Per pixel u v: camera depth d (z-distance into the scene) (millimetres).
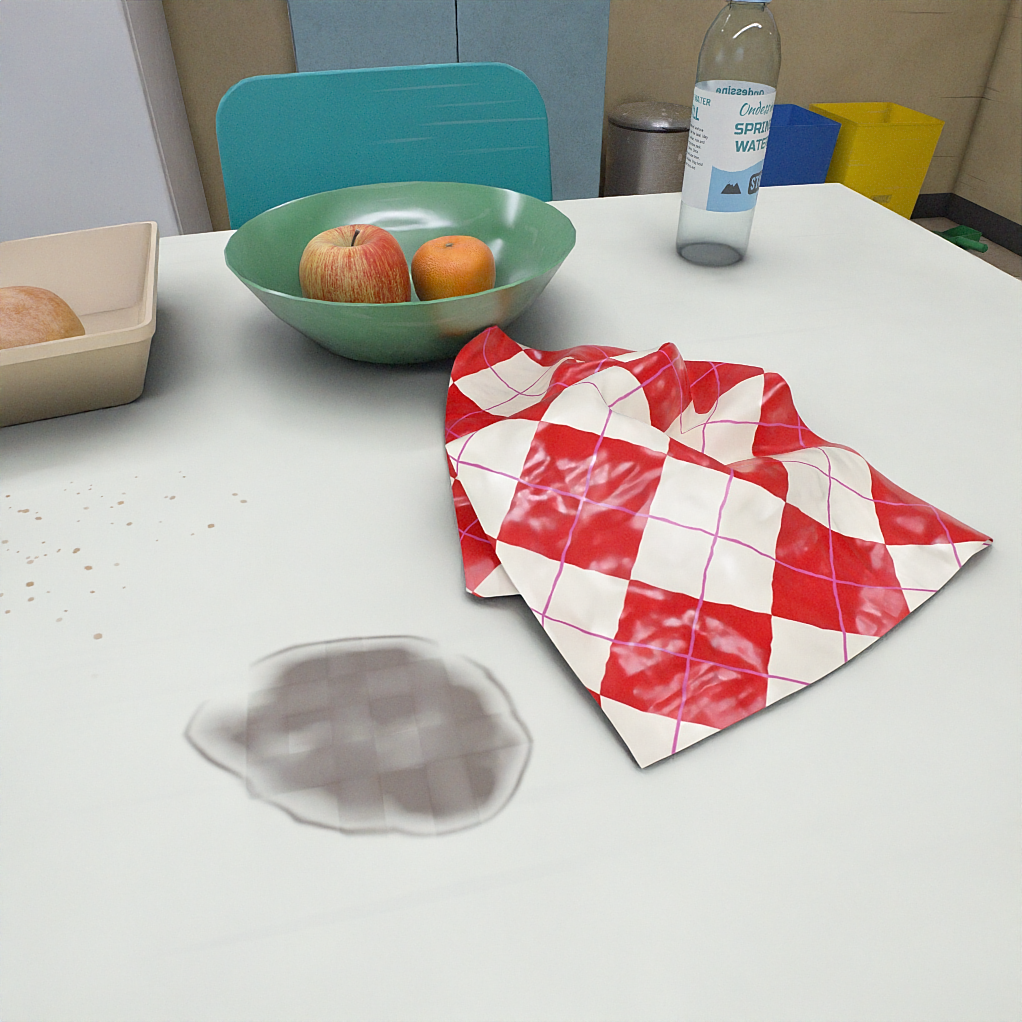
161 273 649
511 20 1835
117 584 354
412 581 356
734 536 344
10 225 1712
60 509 398
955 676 310
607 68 2397
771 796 270
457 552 371
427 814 265
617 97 2461
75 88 1579
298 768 279
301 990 221
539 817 265
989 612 338
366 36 1783
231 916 238
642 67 2419
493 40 1854
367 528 385
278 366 517
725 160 594
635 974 225
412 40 1812
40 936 231
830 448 408
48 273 563
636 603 334
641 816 265
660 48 2395
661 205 780
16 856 251
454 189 606
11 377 427
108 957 227
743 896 242
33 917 235
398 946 231
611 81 2425
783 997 219
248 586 354
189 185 2064
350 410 472
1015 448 439
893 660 318
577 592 339
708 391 463
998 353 532
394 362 497
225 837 258
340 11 1737
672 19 2347
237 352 533
